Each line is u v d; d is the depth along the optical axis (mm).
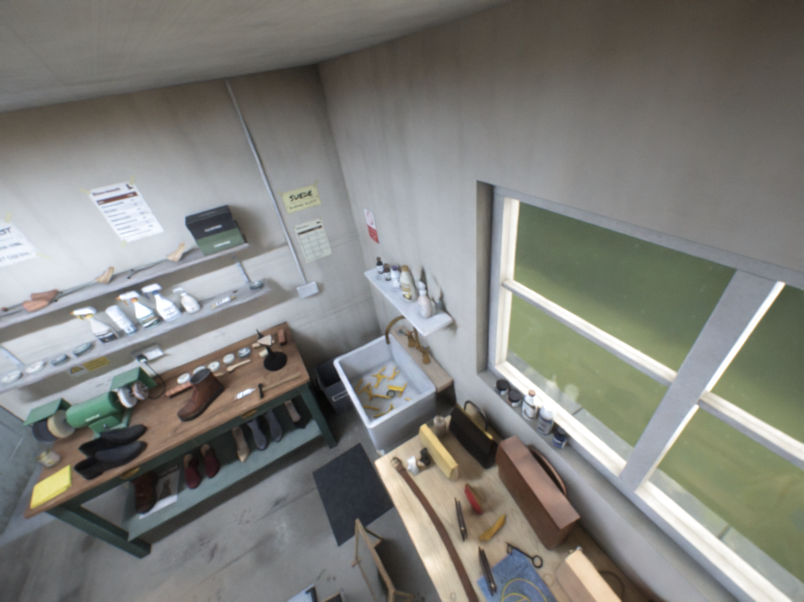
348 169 2031
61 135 1466
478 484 1427
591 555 1180
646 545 979
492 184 950
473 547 1248
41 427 1743
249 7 353
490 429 1626
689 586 891
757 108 440
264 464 2296
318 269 2419
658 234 669
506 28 717
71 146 1497
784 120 423
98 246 1717
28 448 2829
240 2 327
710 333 657
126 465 1729
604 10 547
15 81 586
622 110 582
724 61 449
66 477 1707
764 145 447
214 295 2134
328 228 2305
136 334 1881
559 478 1147
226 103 1699
